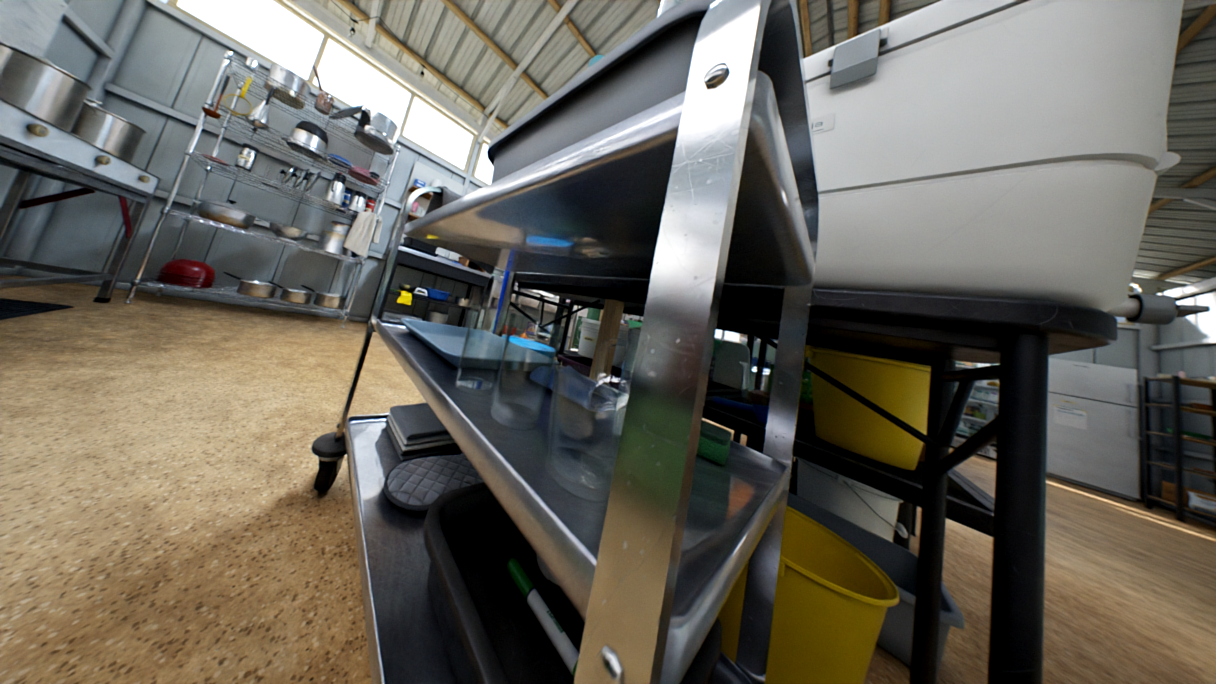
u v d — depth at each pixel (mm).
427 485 480
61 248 1796
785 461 339
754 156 157
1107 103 283
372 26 2634
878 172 392
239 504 560
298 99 2176
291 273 2536
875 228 385
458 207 415
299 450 757
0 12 1247
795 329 362
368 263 2931
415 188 2958
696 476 273
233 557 464
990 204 320
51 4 1415
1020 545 260
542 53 3070
